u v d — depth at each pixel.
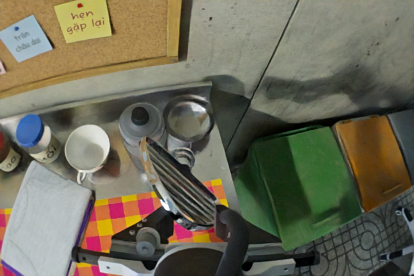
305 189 0.752
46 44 0.310
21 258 0.348
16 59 0.308
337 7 0.408
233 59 0.506
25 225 0.383
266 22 0.424
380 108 1.074
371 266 1.189
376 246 1.251
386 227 1.315
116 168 0.487
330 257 1.203
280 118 0.858
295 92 0.706
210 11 0.375
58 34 0.307
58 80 0.390
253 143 0.801
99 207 0.446
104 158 0.477
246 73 0.564
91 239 0.415
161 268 0.122
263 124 0.870
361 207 0.778
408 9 0.420
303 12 0.413
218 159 0.527
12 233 0.366
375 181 0.798
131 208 0.456
